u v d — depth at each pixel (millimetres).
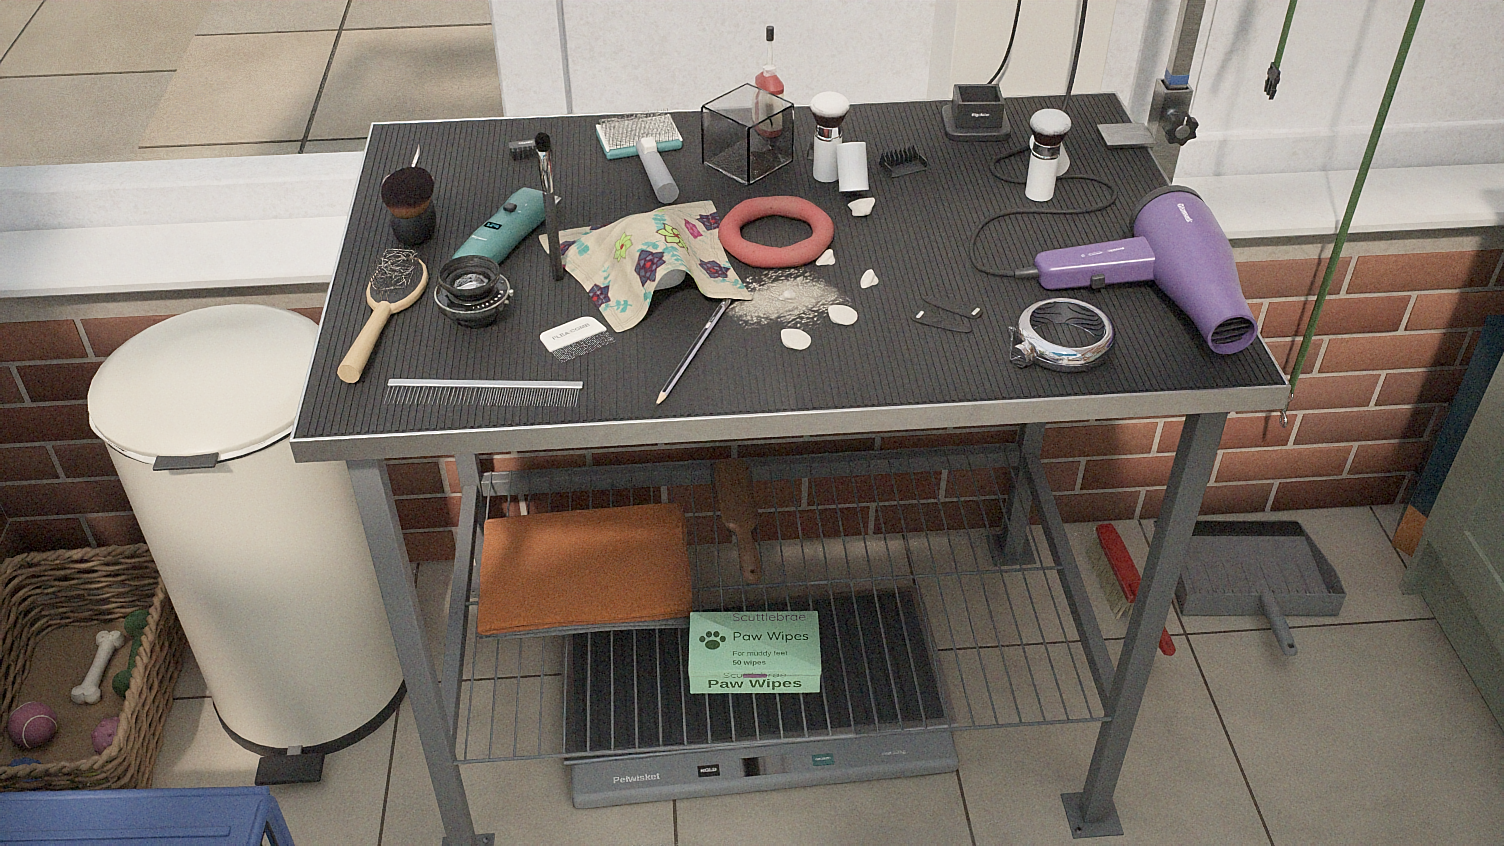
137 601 2113
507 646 2105
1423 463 2171
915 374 1333
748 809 1886
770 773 1891
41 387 1942
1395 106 1958
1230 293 1319
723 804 1892
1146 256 1399
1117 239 1507
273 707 1876
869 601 2111
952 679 2052
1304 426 2183
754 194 1584
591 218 1547
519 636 1811
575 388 1318
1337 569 2215
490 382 1323
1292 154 1981
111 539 2147
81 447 2019
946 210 1554
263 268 1825
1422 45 1897
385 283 1414
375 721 1978
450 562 2238
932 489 2212
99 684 2042
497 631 1797
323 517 1722
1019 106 1738
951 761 1906
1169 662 2074
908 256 1487
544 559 1876
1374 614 2143
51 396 1954
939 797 1899
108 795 1570
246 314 1730
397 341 1377
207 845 1524
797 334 1368
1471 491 1937
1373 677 2051
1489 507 1909
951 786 1912
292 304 1888
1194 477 1437
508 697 2032
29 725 1918
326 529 1735
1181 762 1940
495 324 1397
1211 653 2087
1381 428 2199
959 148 1657
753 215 1523
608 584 1842
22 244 1871
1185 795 1899
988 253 1488
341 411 1296
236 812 1555
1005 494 2232
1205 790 1905
